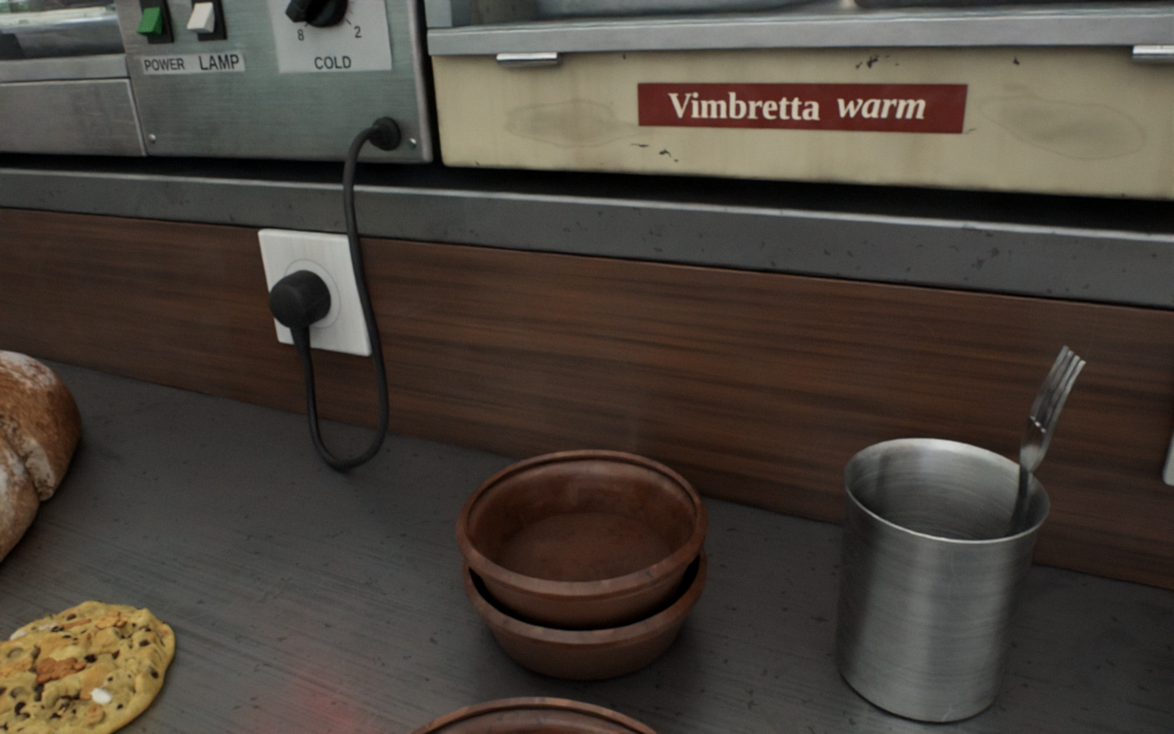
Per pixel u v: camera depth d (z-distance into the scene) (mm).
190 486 582
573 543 444
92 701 388
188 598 472
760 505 517
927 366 441
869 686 373
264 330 655
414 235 557
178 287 682
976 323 422
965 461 385
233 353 682
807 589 448
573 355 537
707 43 426
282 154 589
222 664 423
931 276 423
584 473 466
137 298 711
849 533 365
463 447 608
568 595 365
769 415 492
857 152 422
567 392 550
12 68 683
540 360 550
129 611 447
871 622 361
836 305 450
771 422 493
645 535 446
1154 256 376
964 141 399
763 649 411
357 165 626
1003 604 339
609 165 484
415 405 614
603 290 510
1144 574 430
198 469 603
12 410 554
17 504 524
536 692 395
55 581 492
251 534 526
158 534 531
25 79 681
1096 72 365
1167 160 365
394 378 613
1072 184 385
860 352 454
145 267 691
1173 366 389
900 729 362
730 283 472
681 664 406
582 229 501
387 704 394
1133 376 398
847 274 442
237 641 438
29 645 420
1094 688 373
